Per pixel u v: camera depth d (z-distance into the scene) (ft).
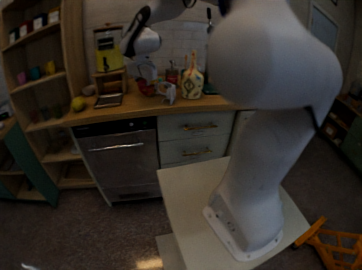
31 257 1.780
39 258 1.910
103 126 2.397
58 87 3.134
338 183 4.609
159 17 1.304
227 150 3.600
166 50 3.544
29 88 2.614
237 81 0.376
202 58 3.902
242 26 0.307
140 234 3.397
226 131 3.240
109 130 2.475
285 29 0.289
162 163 3.323
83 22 2.453
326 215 3.540
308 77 0.334
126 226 3.520
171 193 1.266
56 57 2.650
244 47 0.316
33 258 1.795
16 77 1.963
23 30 1.314
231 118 3.061
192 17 3.149
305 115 0.579
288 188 4.681
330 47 4.391
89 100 2.618
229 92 0.429
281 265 2.583
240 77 0.362
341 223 3.090
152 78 2.359
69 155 3.513
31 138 2.793
